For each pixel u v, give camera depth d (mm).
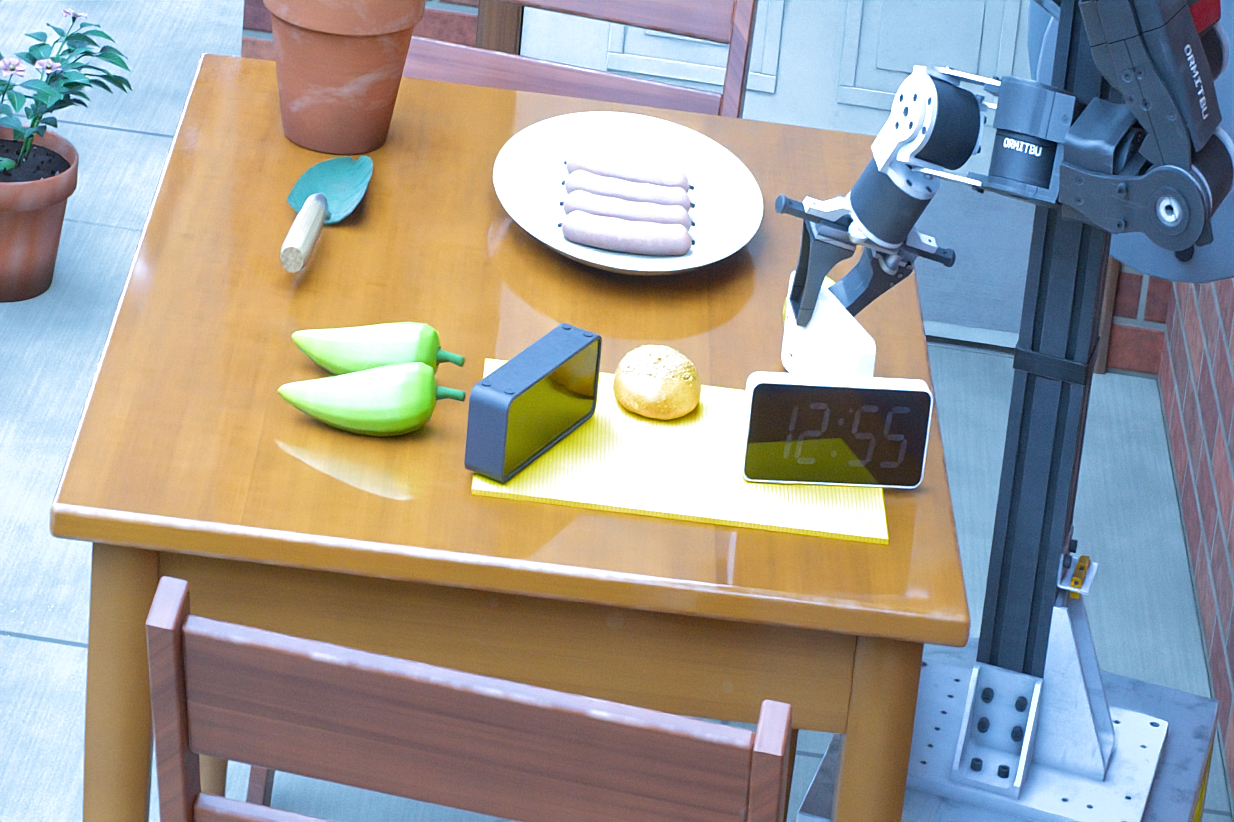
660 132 3416
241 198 3218
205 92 3438
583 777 2361
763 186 3396
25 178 4942
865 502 2818
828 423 2817
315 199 3127
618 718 2323
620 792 2362
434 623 2734
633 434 2875
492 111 3484
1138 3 2712
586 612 2730
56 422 4650
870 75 5093
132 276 3039
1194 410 4795
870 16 5065
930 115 2839
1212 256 3691
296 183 3220
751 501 2795
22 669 4086
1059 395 2981
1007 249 5160
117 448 2753
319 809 3903
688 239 3192
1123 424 5050
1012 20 5051
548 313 3075
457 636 2738
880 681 2730
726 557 2717
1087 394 3015
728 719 2758
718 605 2678
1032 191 2813
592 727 2331
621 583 2673
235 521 2671
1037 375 2982
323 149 3333
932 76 2863
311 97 3312
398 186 3286
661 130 3418
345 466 2774
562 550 2695
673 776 2343
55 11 6003
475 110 3481
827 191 3405
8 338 4855
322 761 2404
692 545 2728
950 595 2706
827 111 5113
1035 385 2985
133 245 5181
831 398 2810
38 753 3930
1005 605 3059
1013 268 5168
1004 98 2826
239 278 3062
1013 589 3043
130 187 5370
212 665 2370
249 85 3468
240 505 2695
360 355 2885
